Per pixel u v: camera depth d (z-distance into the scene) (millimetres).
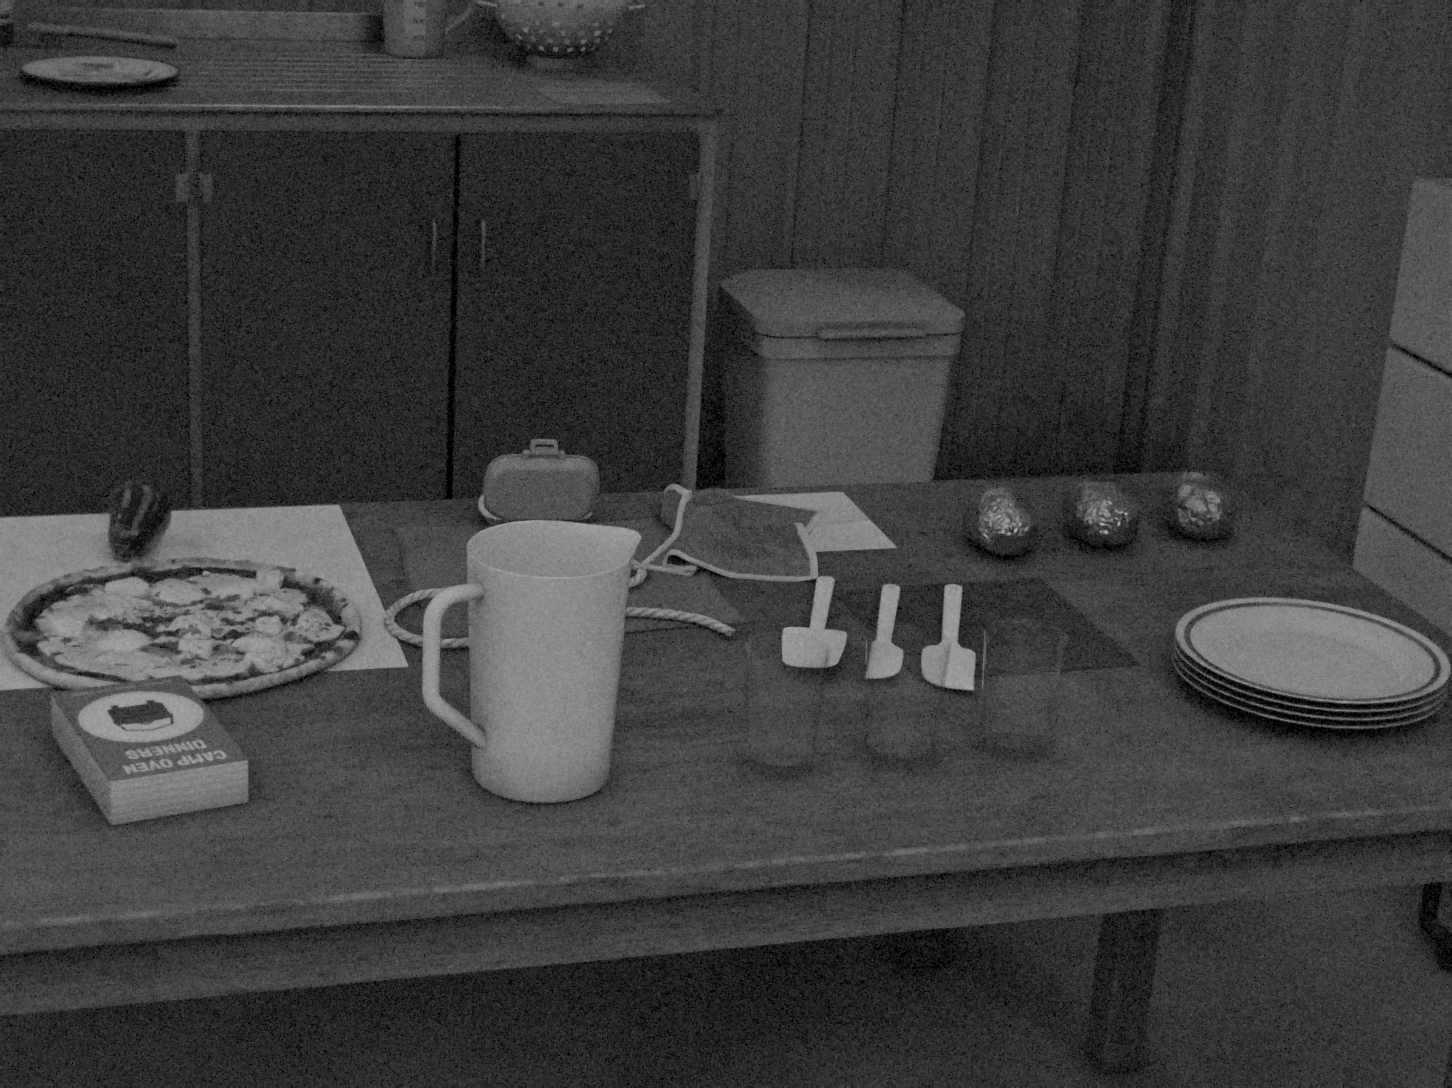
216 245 3946
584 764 2006
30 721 2095
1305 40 4638
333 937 1916
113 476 4029
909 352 4545
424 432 4153
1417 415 3896
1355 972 3368
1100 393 5294
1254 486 4908
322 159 3946
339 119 3952
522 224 4076
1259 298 4812
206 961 1892
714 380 5029
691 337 4251
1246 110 4865
